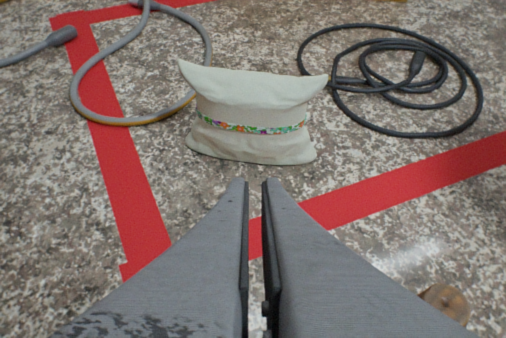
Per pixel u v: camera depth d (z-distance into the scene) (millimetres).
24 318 281
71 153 380
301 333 54
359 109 430
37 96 431
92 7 551
